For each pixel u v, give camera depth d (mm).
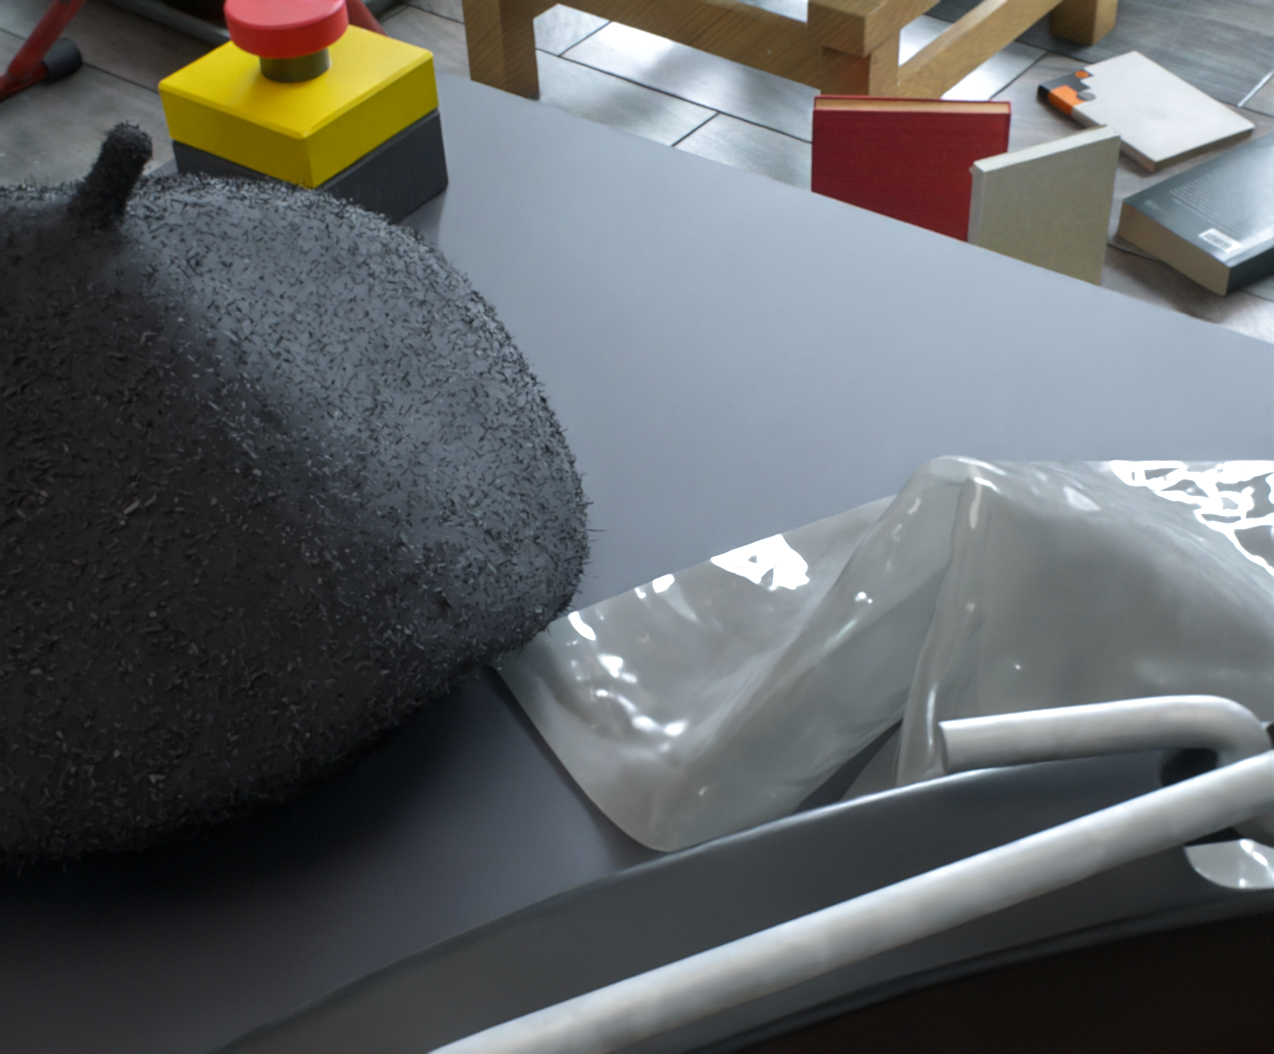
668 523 559
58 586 425
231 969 447
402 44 671
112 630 425
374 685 438
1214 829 123
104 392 439
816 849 131
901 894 119
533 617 484
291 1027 122
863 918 118
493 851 471
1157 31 2394
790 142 2225
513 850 471
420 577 451
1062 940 125
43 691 422
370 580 445
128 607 426
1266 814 134
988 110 1857
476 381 518
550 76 2363
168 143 2273
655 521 560
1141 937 126
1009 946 125
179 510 433
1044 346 617
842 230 671
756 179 698
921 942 125
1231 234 1978
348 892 463
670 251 665
